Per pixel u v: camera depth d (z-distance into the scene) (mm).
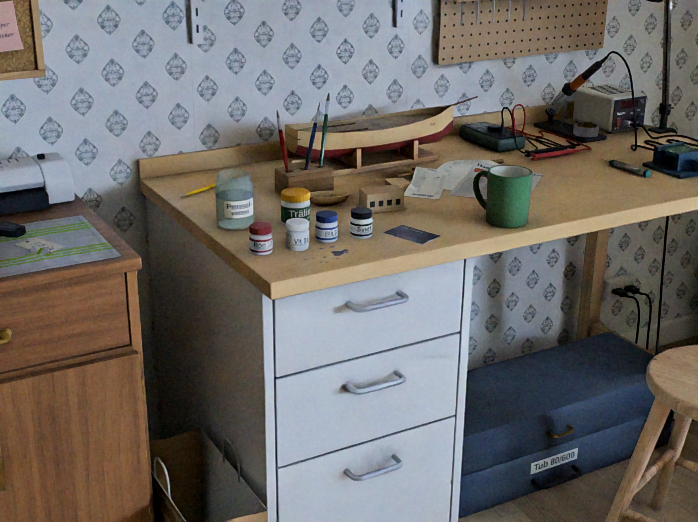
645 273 2957
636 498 2355
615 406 2417
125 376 1663
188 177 2080
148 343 2220
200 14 2019
